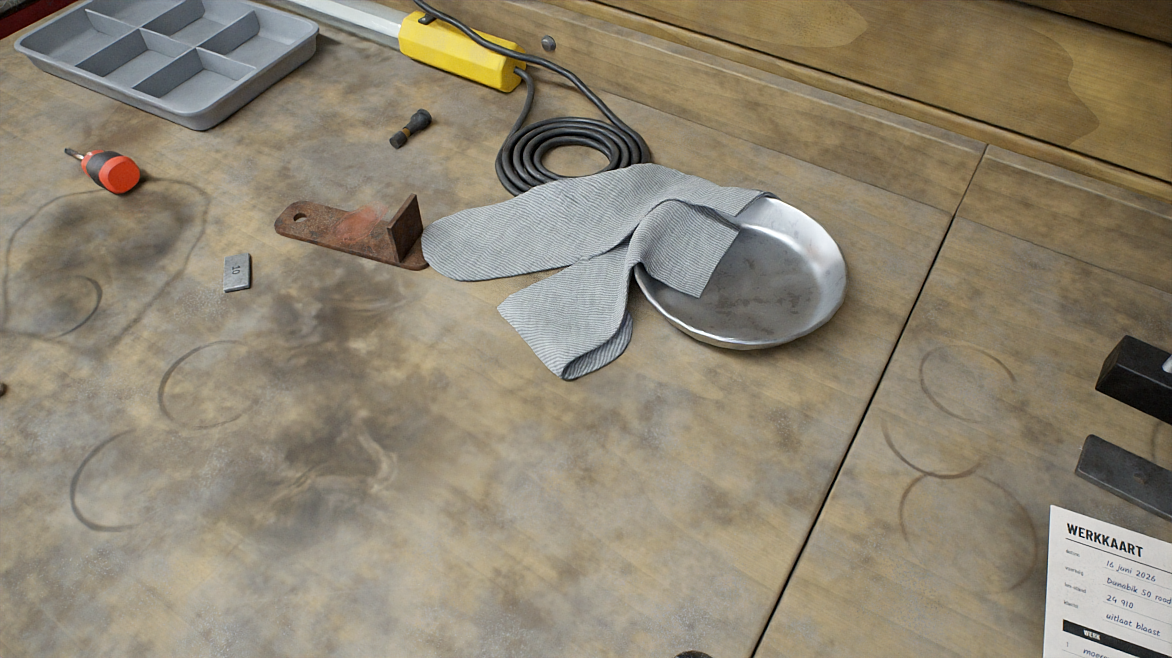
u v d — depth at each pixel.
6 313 0.572
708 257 0.589
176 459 0.493
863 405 0.521
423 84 0.762
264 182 0.668
